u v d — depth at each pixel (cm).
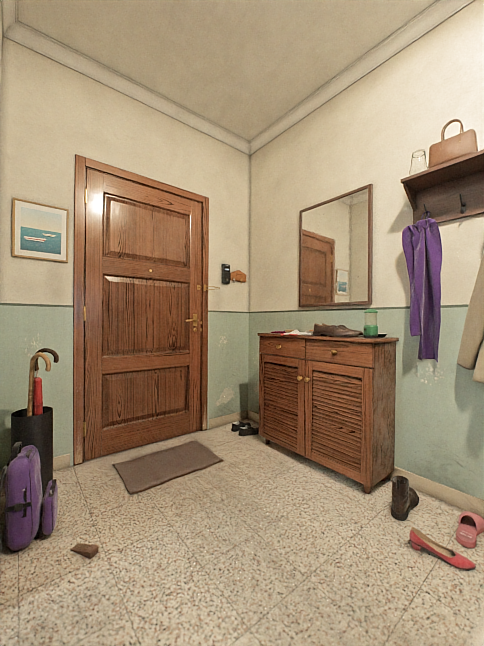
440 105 158.2
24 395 175.3
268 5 157.3
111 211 206.9
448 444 155.2
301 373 196.2
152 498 157.6
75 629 88.8
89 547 119.0
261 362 228.5
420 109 166.3
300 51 184.9
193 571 111.2
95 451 201.3
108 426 207.7
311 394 189.5
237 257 281.5
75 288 191.5
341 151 207.9
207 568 112.7
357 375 163.8
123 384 213.6
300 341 197.0
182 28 170.5
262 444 229.2
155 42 179.4
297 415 199.3
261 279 276.6
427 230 154.9
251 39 177.2
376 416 160.2
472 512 145.5
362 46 180.7
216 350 266.7
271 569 112.4
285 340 208.1
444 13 154.2
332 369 176.9
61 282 187.4
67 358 190.0
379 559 117.2
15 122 170.7
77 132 192.1
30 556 116.7
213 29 171.1
